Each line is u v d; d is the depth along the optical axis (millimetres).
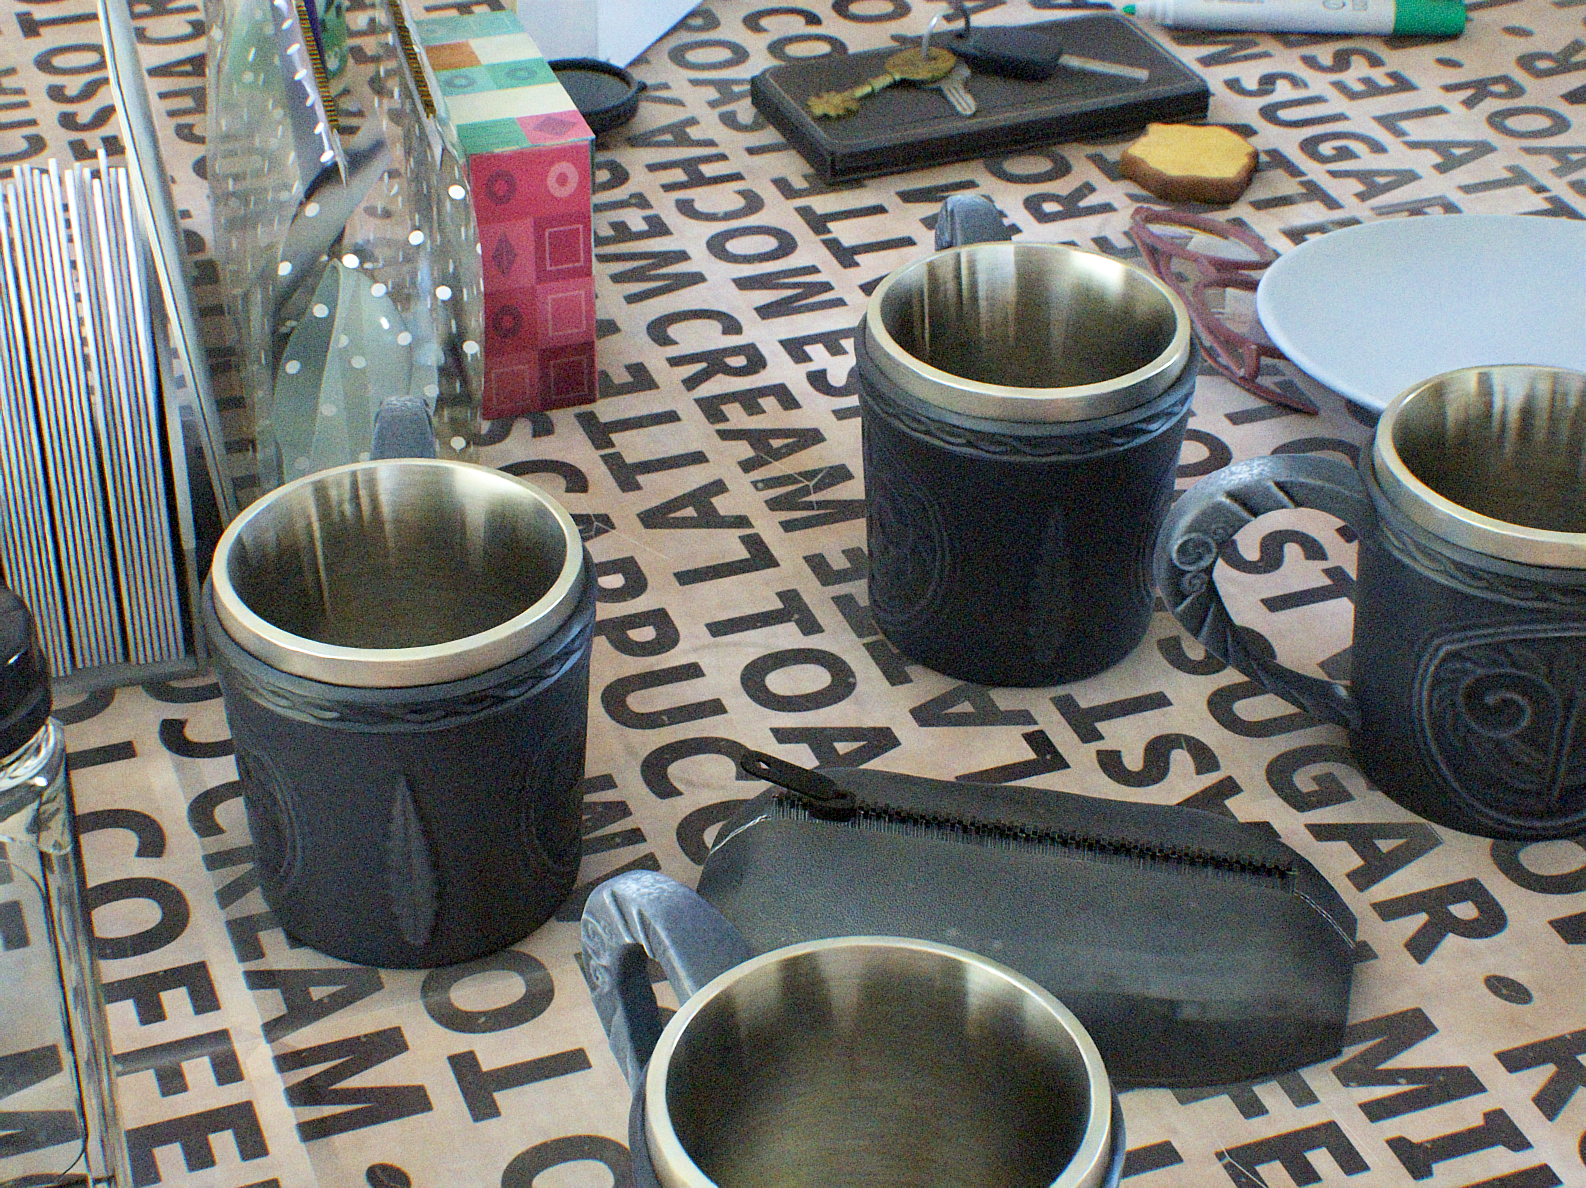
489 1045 759
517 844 768
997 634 874
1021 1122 637
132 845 823
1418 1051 761
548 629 742
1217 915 753
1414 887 815
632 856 822
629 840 827
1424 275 1080
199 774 849
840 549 948
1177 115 1203
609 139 1188
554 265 986
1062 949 747
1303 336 1009
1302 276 1055
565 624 749
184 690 882
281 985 777
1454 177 1169
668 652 901
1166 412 846
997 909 755
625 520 961
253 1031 762
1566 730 807
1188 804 843
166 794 842
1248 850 775
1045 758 860
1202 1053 744
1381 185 1163
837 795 774
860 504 970
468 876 765
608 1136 733
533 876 780
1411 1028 768
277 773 750
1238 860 759
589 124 1164
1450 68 1253
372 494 796
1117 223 1134
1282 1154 731
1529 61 1258
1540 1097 748
